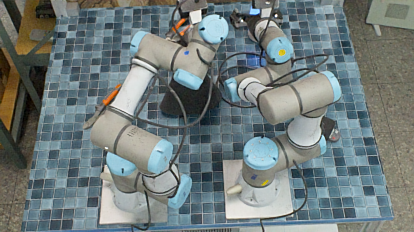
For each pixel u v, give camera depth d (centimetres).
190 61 116.4
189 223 149.5
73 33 190.7
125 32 190.3
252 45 185.3
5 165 260.0
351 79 176.0
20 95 262.0
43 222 150.8
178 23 188.6
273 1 137.6
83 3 195.4
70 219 151.1
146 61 118.7
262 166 135.0
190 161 160.5
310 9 194.2
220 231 204.1
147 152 112.2
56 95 175.5
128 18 194.0
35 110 277.7
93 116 168.9
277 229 214.0
